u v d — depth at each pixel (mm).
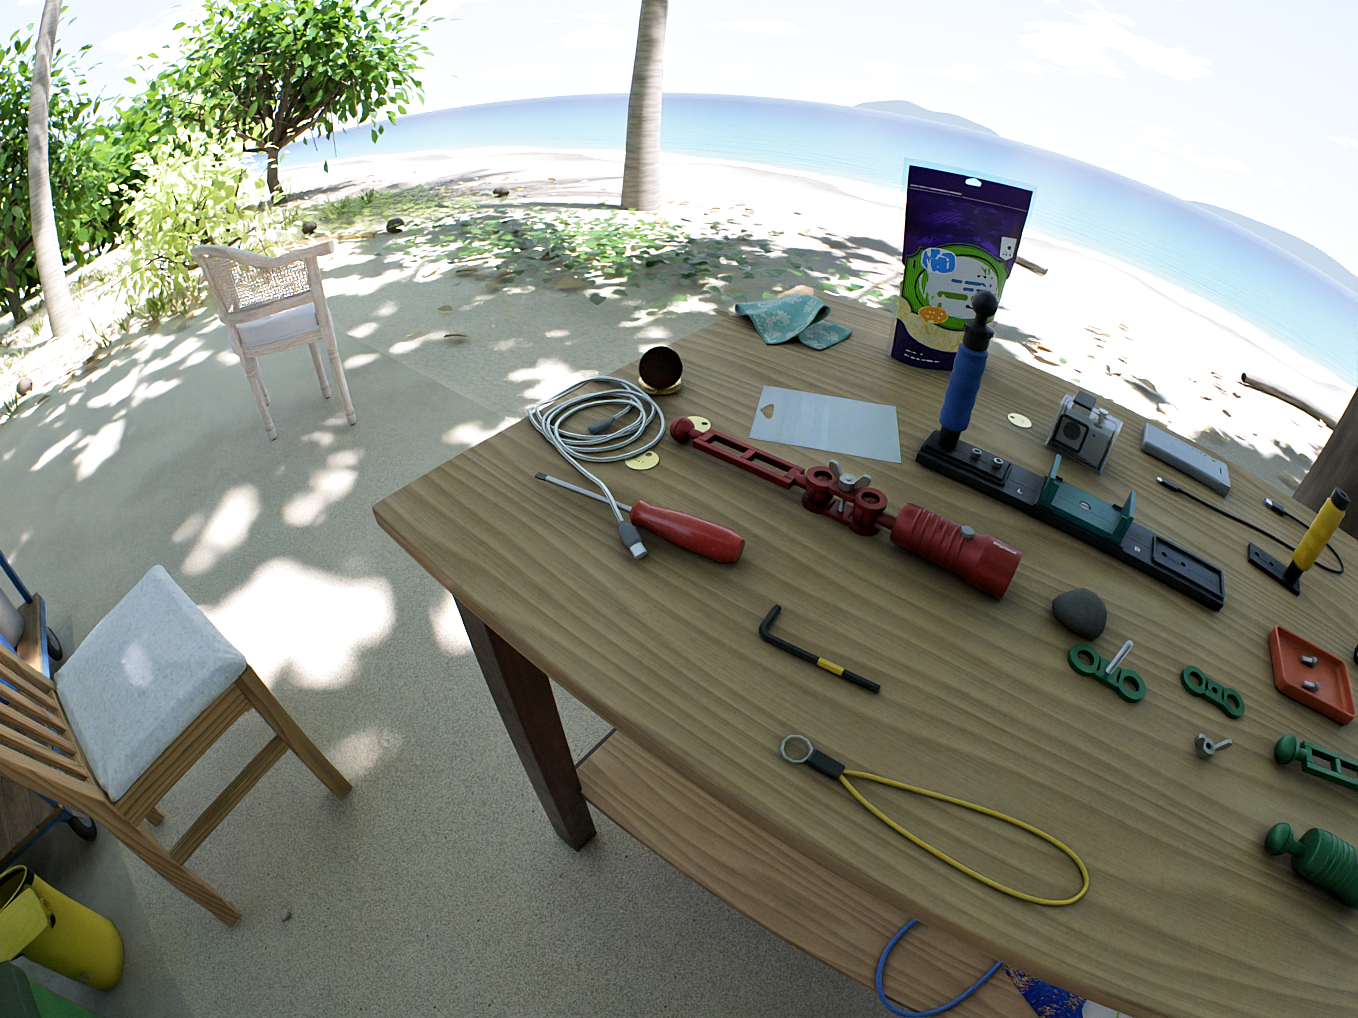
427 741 1134
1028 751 329
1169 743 320
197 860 799
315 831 928
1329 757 265
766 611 422
